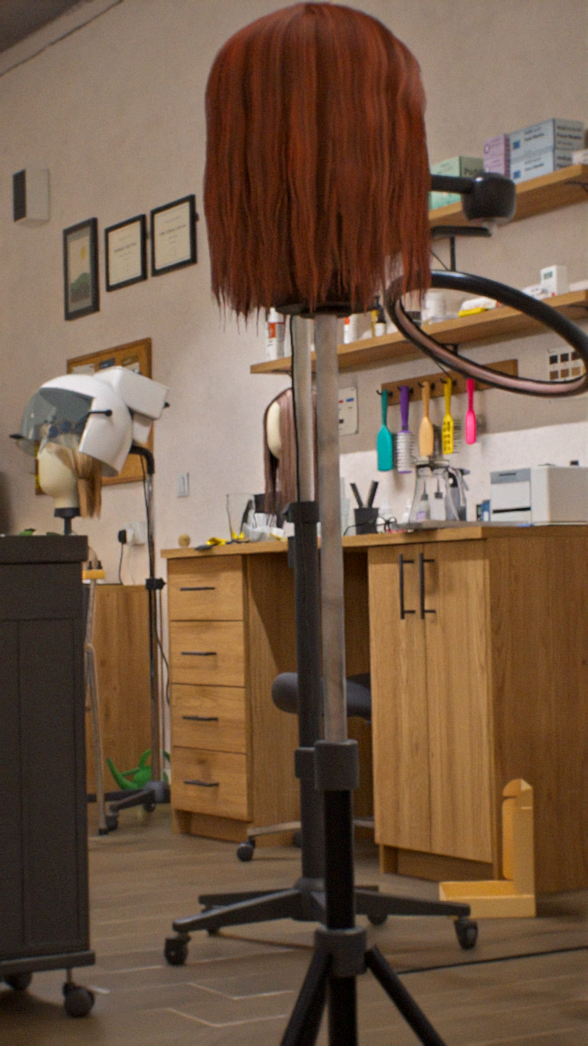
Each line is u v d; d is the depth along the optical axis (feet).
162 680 25.128
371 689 17.747
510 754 16.260
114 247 26.247
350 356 20.450
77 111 27.342
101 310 26.692
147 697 25.015
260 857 19.005
